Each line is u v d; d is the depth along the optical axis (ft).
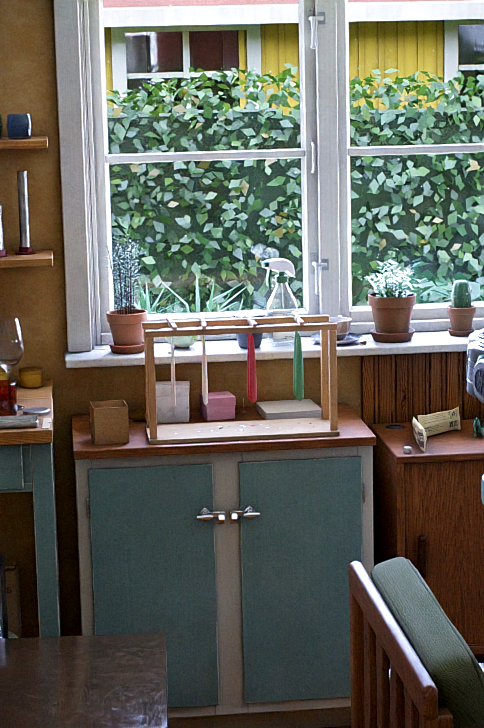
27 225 14.691
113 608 14.261
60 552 15.543
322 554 14.377
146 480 14.095
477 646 14.698
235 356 14.927
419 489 14.418
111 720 11.376
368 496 14.363
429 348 15.106
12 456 13.284
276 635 14.461
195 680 14.454
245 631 14.424
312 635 14.496
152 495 14.123
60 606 15.634
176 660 14.403
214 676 14.466
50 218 14.991
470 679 8.863
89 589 14.241
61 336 15.189
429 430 14.933
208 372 15.394
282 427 14.401
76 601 15.642
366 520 14.399
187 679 14.444
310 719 14.840
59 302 15.132
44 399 14.337
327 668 14.565
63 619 15.659
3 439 13.169
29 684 12.053
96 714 11.484
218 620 14.414
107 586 14.221
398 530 14.425
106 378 15.301
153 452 13.990
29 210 14.959
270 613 14.420
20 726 11.311
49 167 14.911
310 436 14.197
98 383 15.301
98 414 14.048
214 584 14.320
